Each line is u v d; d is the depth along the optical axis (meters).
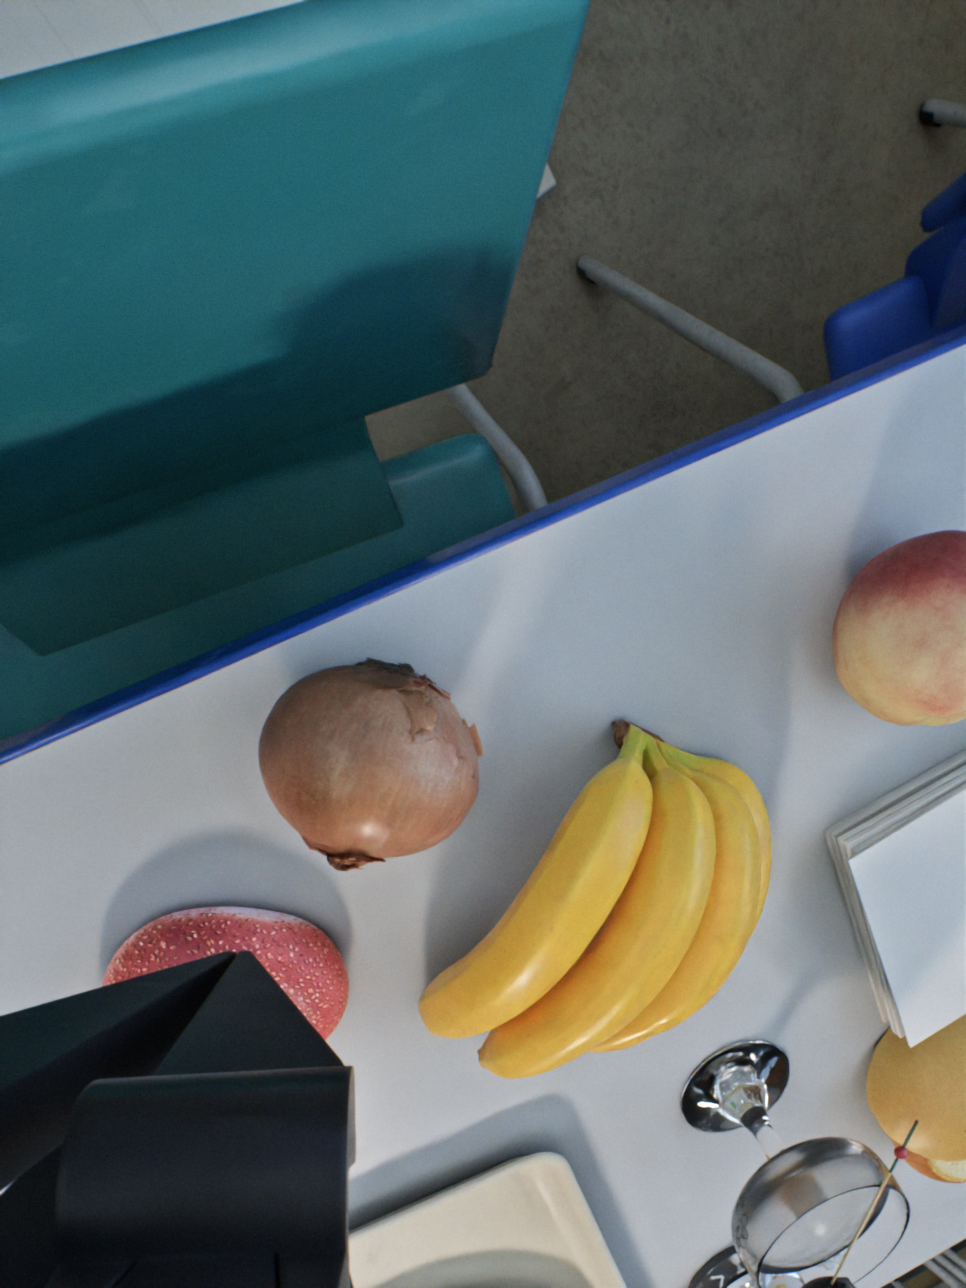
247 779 0.319
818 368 1.005
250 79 0.165
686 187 0.864
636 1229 0.566
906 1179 0.662
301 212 0.214
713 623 0.354
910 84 0.887
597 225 0.854
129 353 0.255
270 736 0.266
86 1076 0.088
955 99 0.909
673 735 0.376
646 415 0.964
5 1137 0.075
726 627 0.358
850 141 0.894
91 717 0.291
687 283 0.909
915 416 0.339
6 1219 0.092
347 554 0.533
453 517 0.544
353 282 0.264
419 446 0.899
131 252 0.203
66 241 0.190
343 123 0.185
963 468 0.358
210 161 0.181
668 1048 0.483
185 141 0.172
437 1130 0.451
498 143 0.217
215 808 0.320
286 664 0.303
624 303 0.898
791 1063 0.532
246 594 0.524
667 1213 0.569
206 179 0.187
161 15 0.281
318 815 0.267
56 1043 0.086
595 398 0.936
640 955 0.325
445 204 0.237
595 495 0.313
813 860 0.447
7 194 0.168
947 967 0.491
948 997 0.507
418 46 0.172
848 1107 0.580
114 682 0.523
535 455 0.944
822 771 0.417
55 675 0.510
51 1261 0.090
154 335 0.250
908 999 0.494
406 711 0.268
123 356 0.255
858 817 0.434
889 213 0.944
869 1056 0.558
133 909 0.329
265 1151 0.061
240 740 0.311
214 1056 0.086
